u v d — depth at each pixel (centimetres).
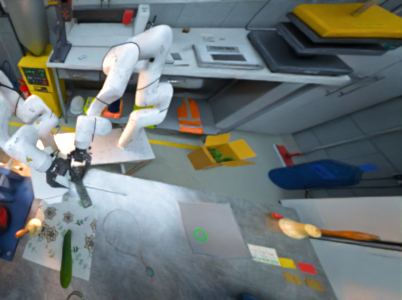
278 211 51.9
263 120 138.0
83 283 46.8
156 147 160.7
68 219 56.5
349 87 97.3
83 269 48.5
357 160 106.9
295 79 78.2
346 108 110.3
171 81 97.2
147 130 172.9
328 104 110.6
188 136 164.1
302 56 78.6
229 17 102.4
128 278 46.5
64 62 102.8
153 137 167.4
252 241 48.4
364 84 93.9
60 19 93.9
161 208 55.7
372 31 58.4
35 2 92.0
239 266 45.6
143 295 44.3
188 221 52.7
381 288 69.7
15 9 92.4
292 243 47.2
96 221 55.3
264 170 138.6
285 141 149.4
